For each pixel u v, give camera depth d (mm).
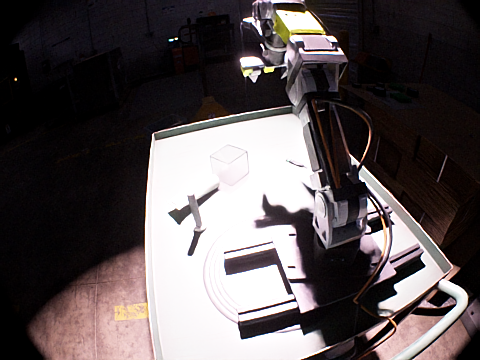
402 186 1216
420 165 1054
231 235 580
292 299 407
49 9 3887
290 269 443
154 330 368
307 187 698
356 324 343
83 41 5016
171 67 5968
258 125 1033
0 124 3863
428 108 1187
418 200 1103
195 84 4335
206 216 637
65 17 4323
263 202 664
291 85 406
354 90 1396
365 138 1478
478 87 1426
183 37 5991
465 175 763
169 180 773
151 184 749
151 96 4113
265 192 696
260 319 396
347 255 412
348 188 357
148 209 633
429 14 1646
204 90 2492
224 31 5654
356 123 2689
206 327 398
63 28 4496
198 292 462
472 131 956
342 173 399
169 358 340
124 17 5096
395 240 513
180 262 524
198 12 5682
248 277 486
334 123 408
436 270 418
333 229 428
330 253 412
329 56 347
